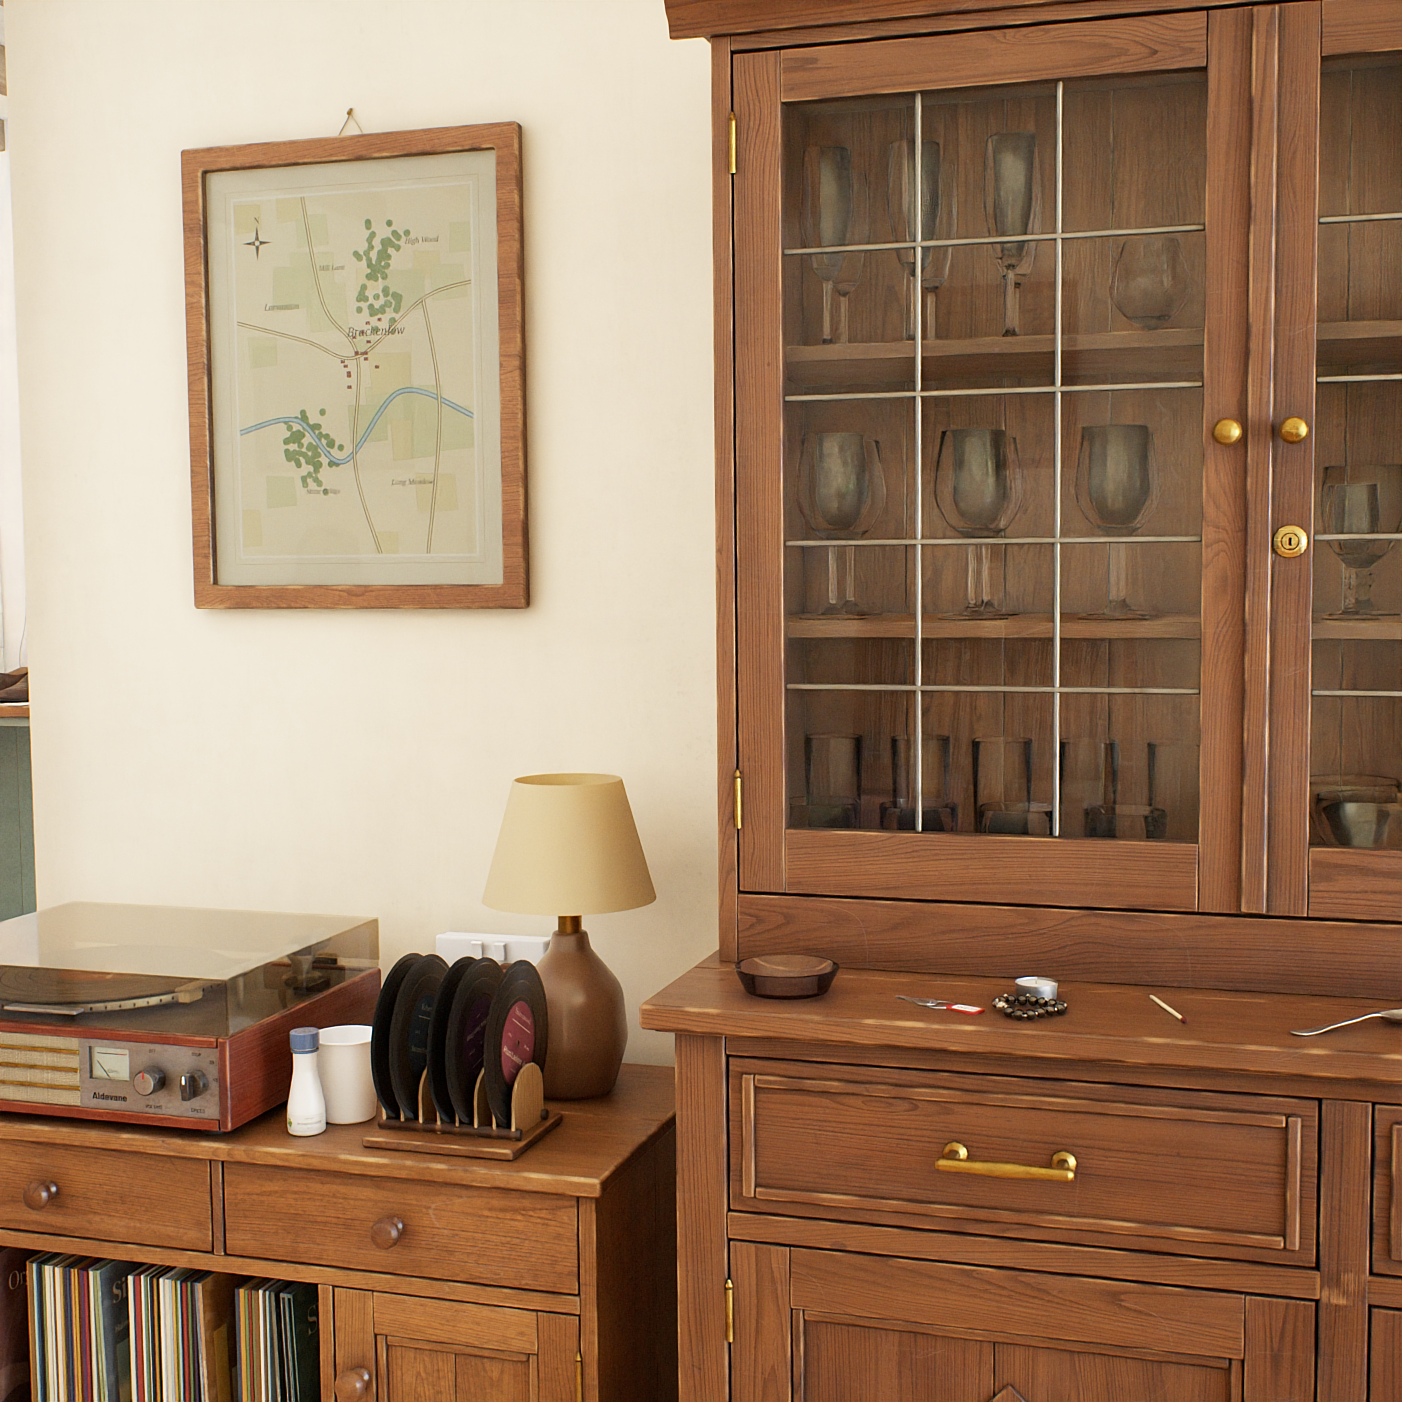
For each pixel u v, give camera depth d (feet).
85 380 8.043
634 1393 6.505
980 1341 5.568
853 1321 5.662
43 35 7.977
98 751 8.165
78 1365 6.922
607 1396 6.240
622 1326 6.375
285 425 7.732
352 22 7.545
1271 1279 5.268
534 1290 6.211
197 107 7.783
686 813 7.372
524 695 7.541
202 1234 6.569
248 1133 6.578
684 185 7.182
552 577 7.466
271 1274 6.493
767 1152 5.693
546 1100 6.940
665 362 7.258
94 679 8.143
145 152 7.872
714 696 7.301
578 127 7.292
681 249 7.205
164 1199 6.605
